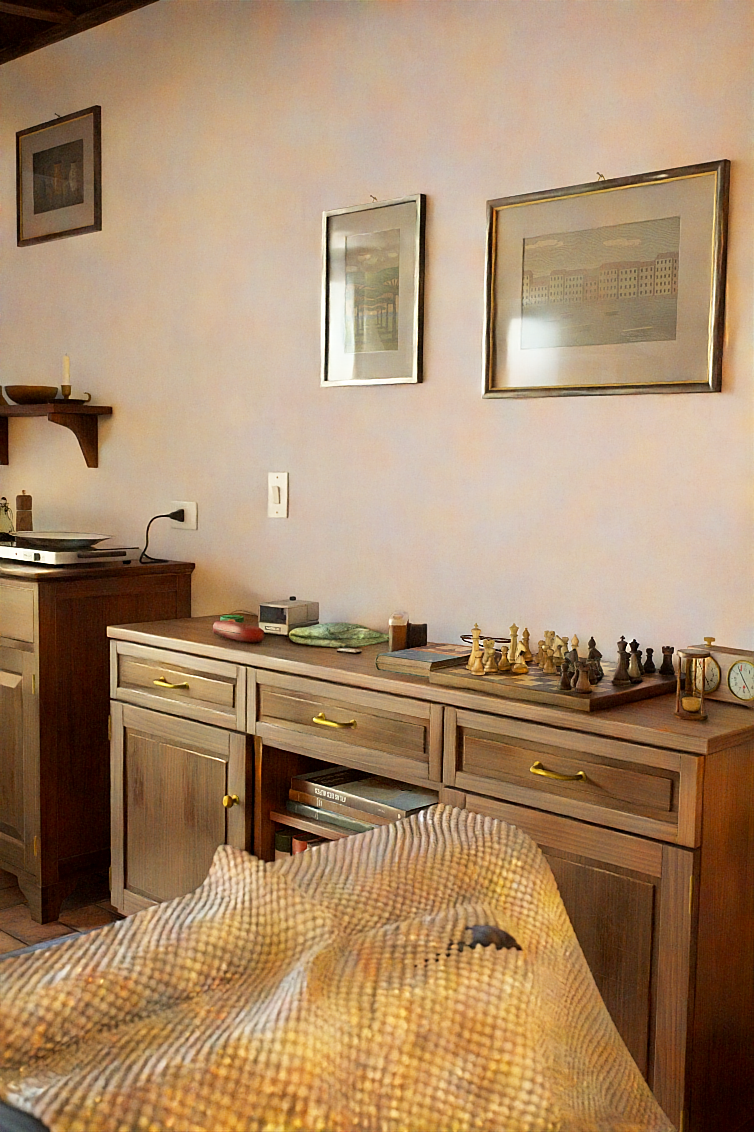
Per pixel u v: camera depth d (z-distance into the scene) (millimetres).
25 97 3902
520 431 2608
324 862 1198
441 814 1366
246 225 3190
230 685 2670
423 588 2827
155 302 3482
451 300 2721
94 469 3745
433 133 2730
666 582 2382
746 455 2251
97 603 3229
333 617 3042
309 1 2981
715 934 1959
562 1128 980
